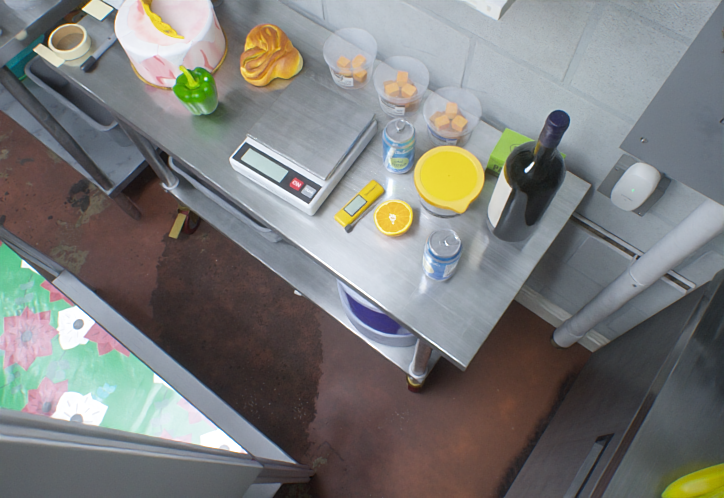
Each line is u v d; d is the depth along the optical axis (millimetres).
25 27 1308
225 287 1991
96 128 1809
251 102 1245
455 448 1754
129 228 2096
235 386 1852
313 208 1095
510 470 1723
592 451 1133
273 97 1248
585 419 1328
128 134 1550
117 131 1855
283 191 1098
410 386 1750
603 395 1316
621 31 884
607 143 1094
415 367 1467
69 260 2052
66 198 2156
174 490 583
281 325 1929
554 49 997
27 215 2132
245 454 892
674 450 933
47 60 1312
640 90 947
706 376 978
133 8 1226
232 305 1963
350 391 1834
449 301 1049
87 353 999
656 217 1169
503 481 1712
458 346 1015
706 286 1123
